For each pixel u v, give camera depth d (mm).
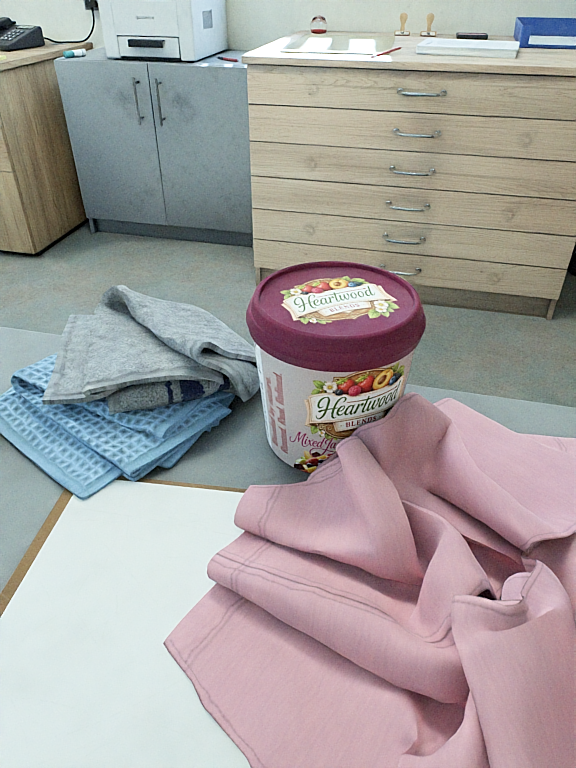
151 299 508
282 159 1975
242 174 2387
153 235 2700
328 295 376
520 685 236
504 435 412
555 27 2186
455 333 2019
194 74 2209
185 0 2102
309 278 396
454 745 235
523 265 1987
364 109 1839
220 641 297
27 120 2316
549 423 447
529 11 2222
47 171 2479
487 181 1859
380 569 314
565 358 1894
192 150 2380
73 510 370
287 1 2393
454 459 361
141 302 485
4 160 2256
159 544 349
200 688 279
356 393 352
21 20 2690
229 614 309
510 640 245
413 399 390
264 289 383
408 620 303
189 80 2226
